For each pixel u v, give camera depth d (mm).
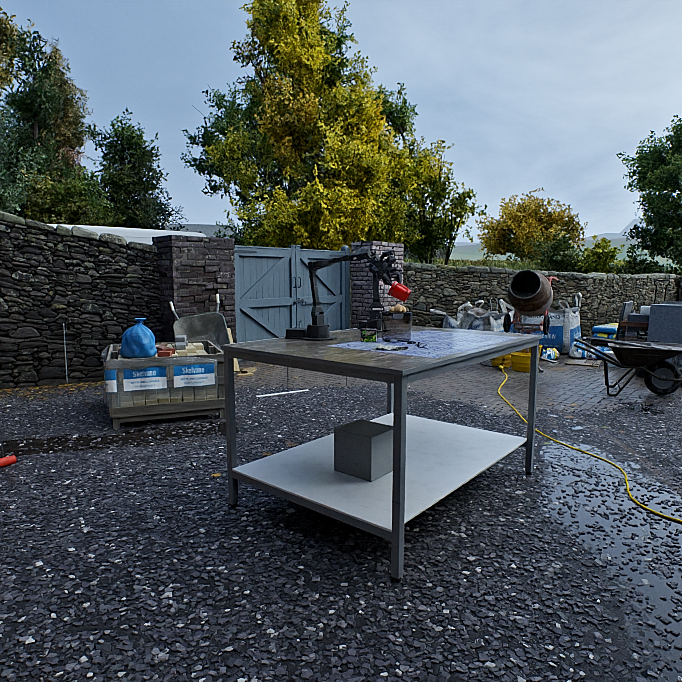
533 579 2098
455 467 2788
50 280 5946
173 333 6425
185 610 1912
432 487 2523
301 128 14759
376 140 15846
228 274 6956
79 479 3175
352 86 16368
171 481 3169
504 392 5636
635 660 1615
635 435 4031
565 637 1737
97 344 6225
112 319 6313
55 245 6012
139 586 2052
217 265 6814
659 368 5381
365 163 14124
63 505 2799
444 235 18574
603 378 6377
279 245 14322
